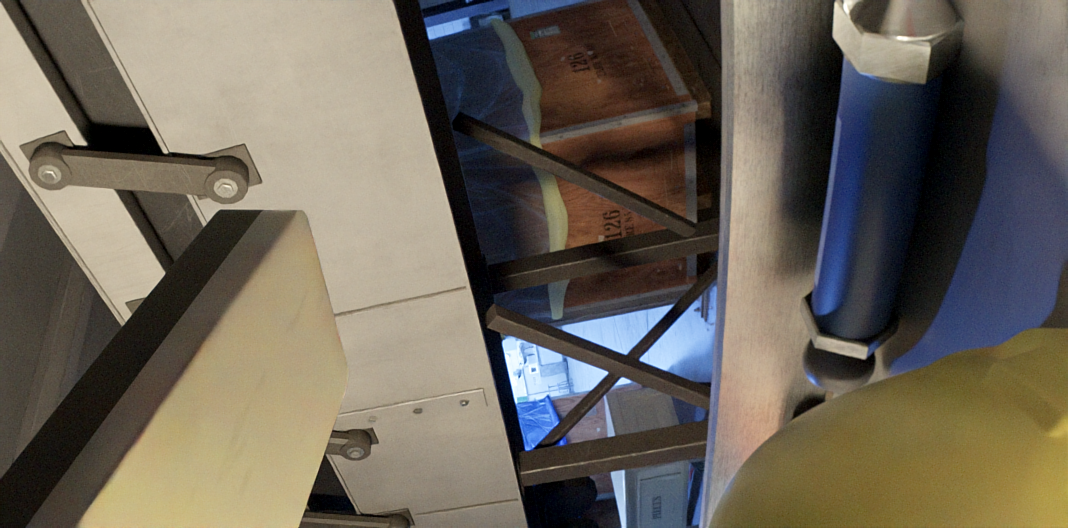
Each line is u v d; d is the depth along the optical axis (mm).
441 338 1887
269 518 70
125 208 1634
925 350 440
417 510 2457
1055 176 274
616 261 2641
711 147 4095
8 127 1490
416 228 1644
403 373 1986
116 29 1336
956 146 355
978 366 295
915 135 356
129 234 1684
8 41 1355
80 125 1557
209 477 60
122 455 51
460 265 1653
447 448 2212
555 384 26864
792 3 390
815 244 514
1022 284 320
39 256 2837
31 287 2758
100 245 1709
